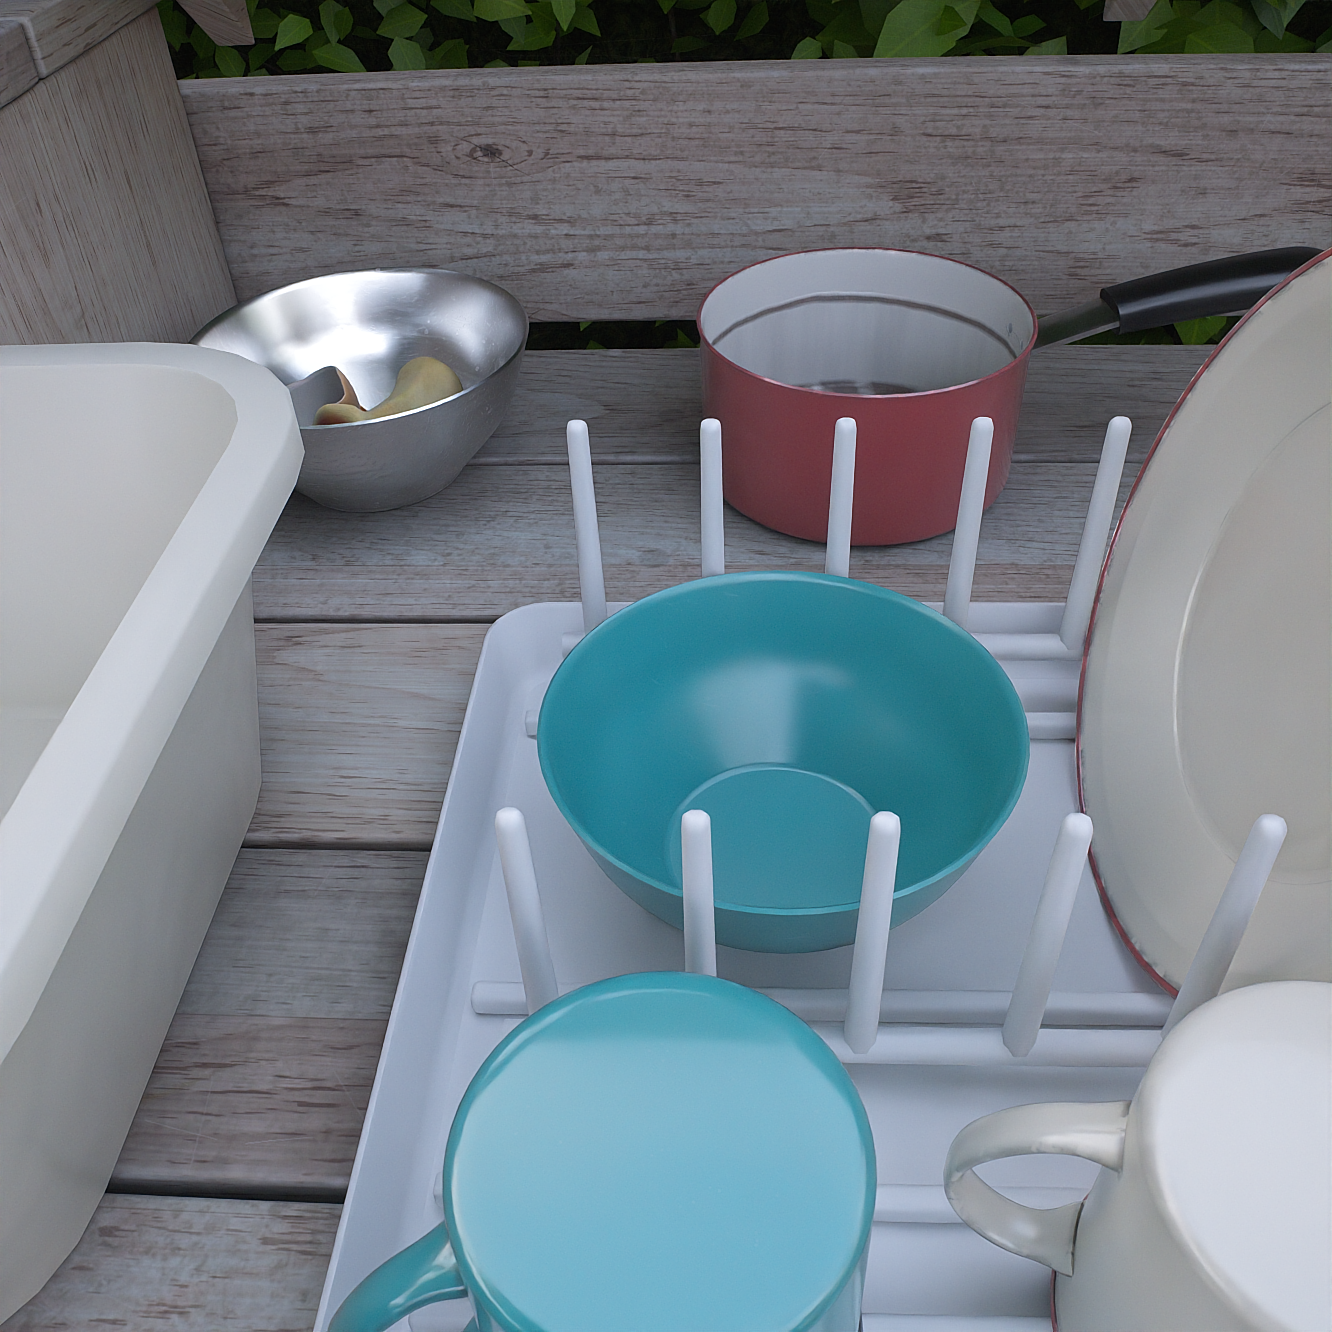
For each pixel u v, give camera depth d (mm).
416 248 646
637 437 578
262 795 411
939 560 496
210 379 362
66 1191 281
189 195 606
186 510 393
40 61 470
